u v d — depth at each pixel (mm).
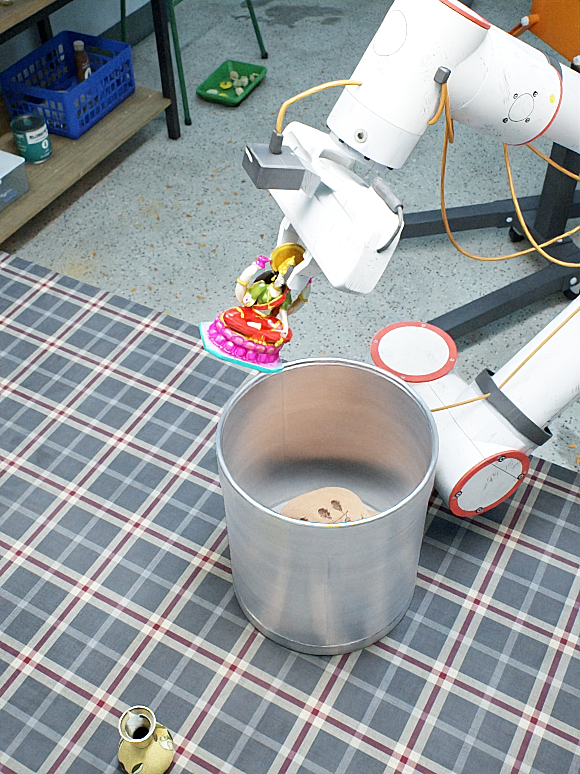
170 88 3220
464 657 1104
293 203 829
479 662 1100
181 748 1031
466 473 1060
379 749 1027
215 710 1062
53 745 1035
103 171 3229
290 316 2665
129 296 2739
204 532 1239
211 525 1247
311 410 1138
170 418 1389
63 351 1498
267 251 2887
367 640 1101
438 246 2893
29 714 1062
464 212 2769
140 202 3089
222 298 2727
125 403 1412
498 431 1068
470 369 2499
